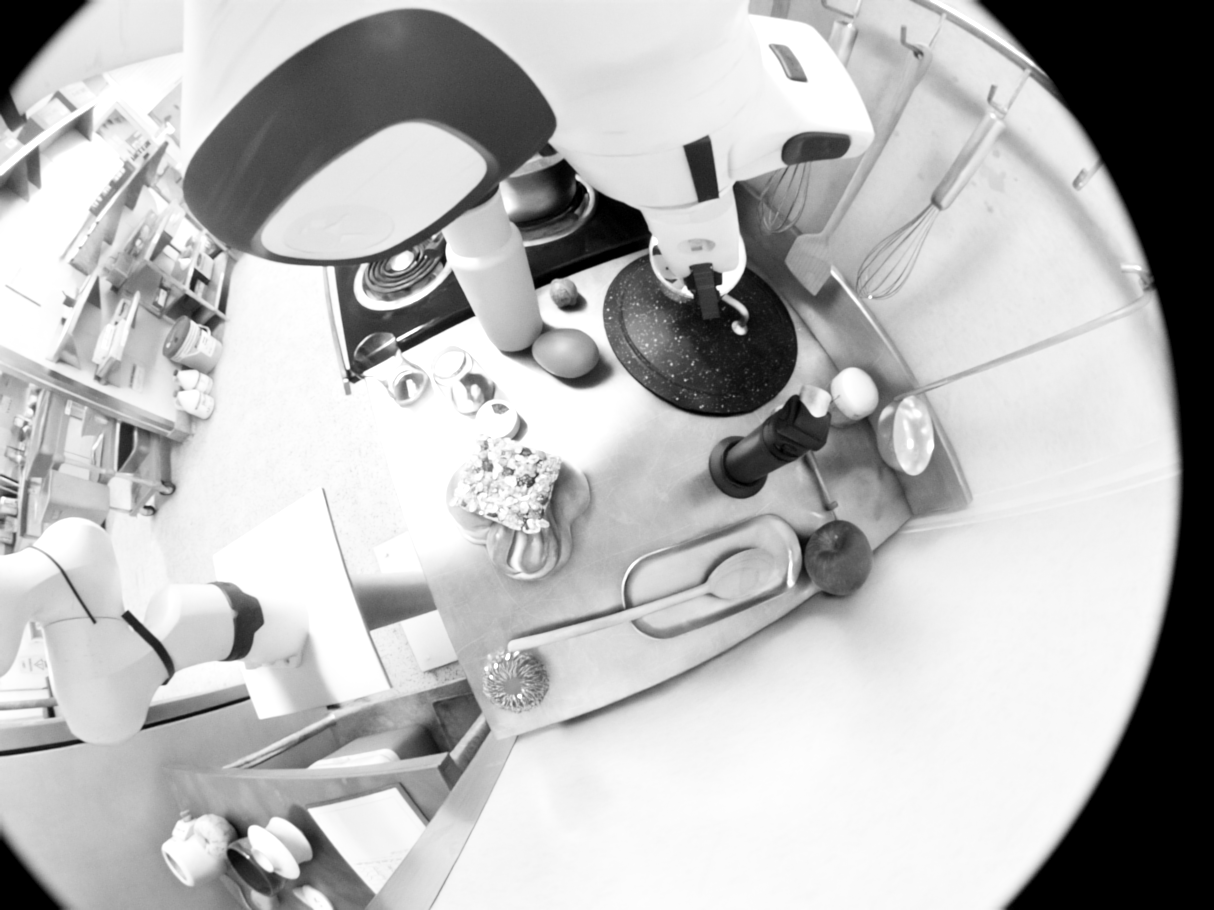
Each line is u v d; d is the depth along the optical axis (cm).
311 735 86.8
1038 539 10.7
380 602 70.7
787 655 27.6
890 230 20.8
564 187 44.8
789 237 33.9
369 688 44.6
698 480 37.9
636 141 7.7
